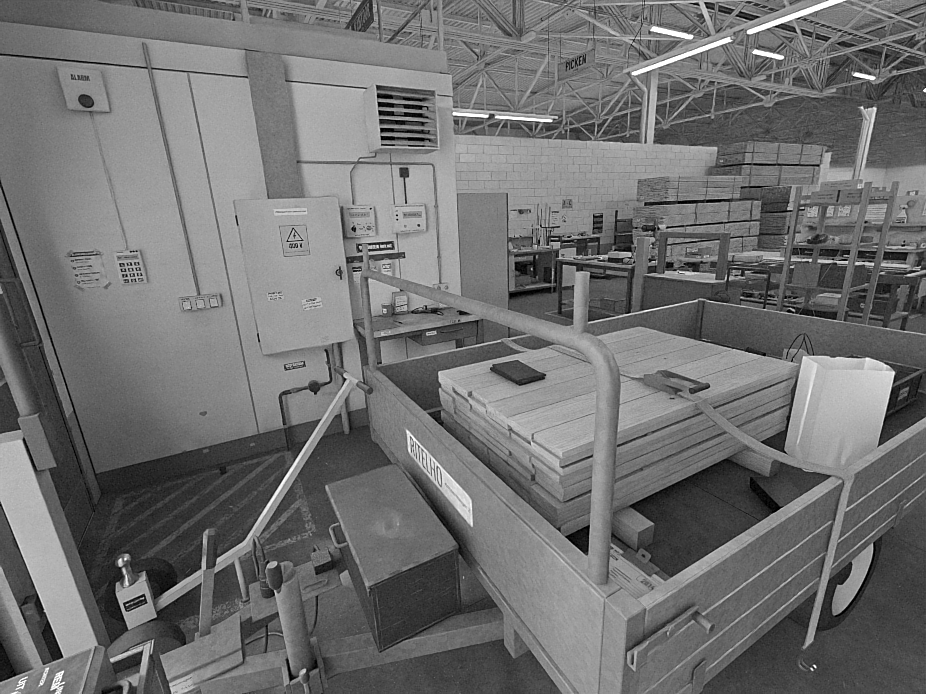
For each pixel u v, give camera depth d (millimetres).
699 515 1427
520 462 1386
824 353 2584
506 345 2435
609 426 720
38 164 2321
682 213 11003
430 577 1221
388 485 1525
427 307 3490
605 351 707
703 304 3189
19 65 2206
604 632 803
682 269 10834
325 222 2875
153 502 2709
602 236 12925
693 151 13963
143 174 2540
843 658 1614
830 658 1616
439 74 3227
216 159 2692
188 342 2847
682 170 13921
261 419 3183
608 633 794
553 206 11817
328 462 3069
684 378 1510
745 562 932
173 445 2944
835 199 3832
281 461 3108
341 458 3113
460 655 1687
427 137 2997
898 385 1948
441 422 2074
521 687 1564
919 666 1575
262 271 2762
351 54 2935
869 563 1725
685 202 11751
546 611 974
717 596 904
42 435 1392
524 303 8058
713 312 3137
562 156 11583
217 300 2834
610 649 797
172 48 2473
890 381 1493
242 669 1173
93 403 2677
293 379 3228
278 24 3301
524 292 9147
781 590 1064
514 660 1659
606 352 706
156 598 1769
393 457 1888
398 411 1701
